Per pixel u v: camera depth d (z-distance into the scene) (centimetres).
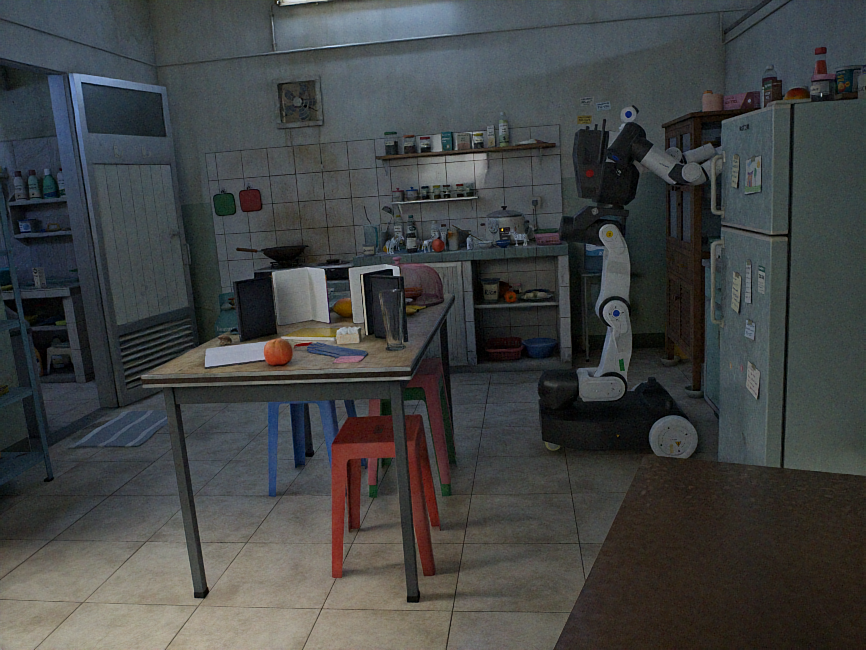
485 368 464.6
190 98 507.0
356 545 247.8
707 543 148.1
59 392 489.6
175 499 296.9
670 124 402.8
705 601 127.9
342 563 226.8
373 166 499.3
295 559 240.9
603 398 317.2
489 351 467.0
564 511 262.5
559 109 476.2
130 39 471.9
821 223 203.5
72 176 414.4
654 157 276.7
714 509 162.8
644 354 483.3
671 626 121.6
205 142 512.2
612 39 462.9
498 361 468.1
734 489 172.2
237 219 520.0
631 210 483.4
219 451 351.4
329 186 506.2
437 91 484.1
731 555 142.7
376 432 239.2
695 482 177.8
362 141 496.7
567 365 457.2
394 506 276.7
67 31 404.2
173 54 502.2
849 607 122.5
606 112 472.6
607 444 307.2
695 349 378.4
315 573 231.0
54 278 549.7
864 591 126.7
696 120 355.1
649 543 149.9
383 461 318.4
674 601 128.7
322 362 203.5
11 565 248.2
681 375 427.1
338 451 222.2
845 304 207.1
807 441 216.8
